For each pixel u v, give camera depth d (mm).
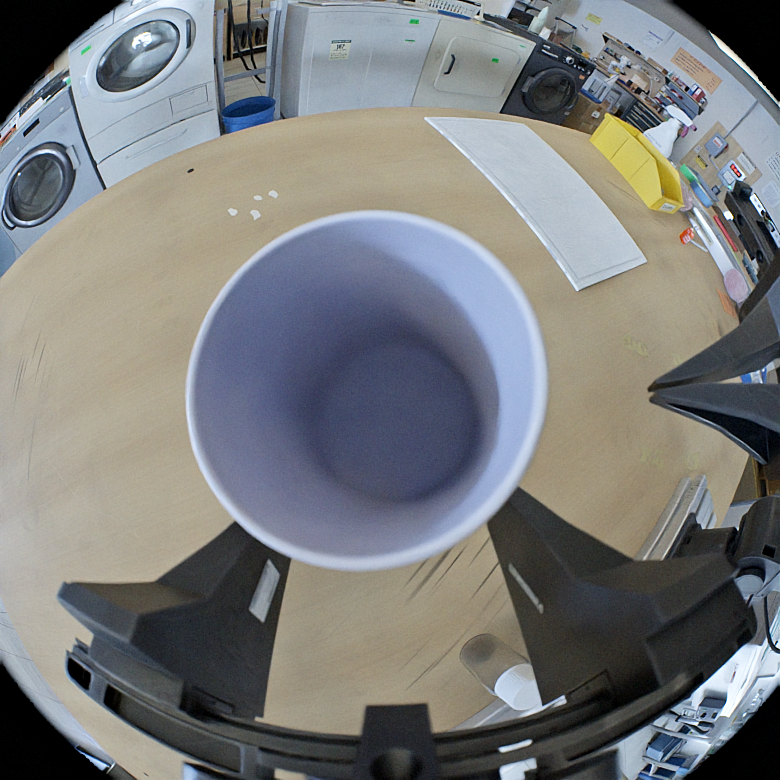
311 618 188
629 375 305
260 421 87
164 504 187
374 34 861
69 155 549
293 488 83
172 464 196
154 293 224
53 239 206
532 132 422
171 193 254
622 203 429
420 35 919
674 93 1580
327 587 198
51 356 183
